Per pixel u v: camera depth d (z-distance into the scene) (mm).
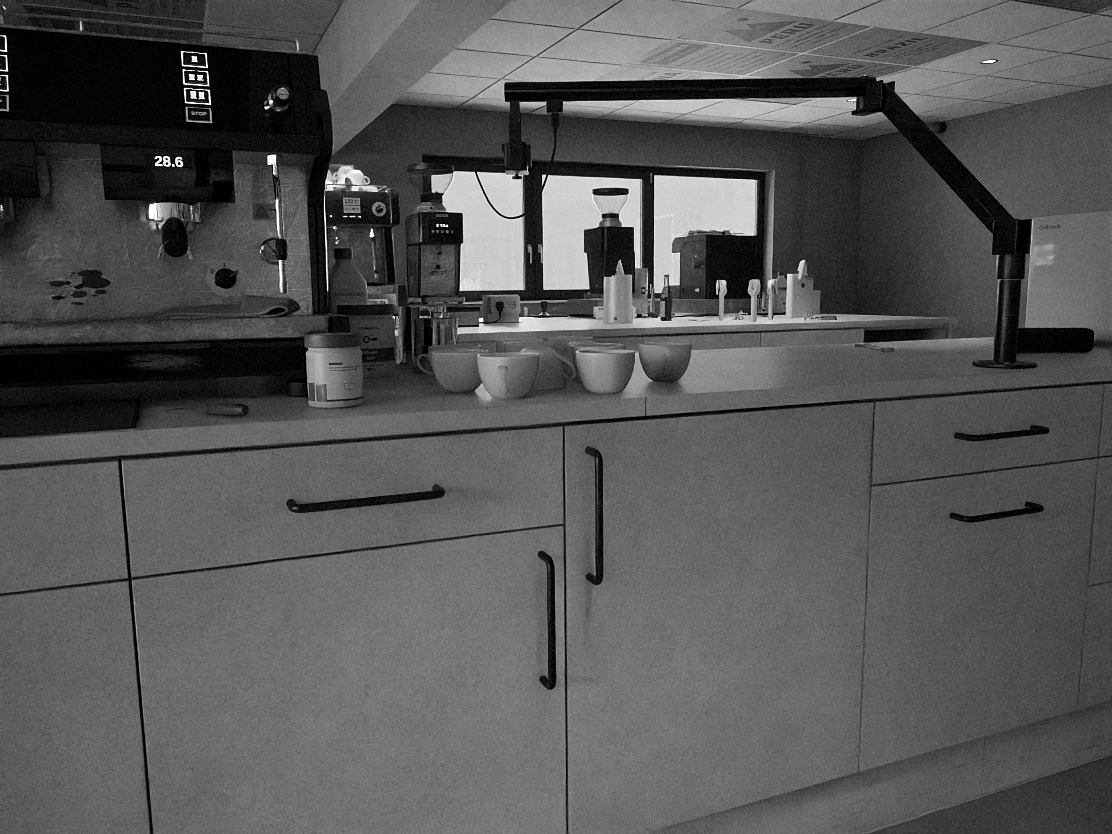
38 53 1209
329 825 1248
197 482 1117
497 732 1334
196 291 1440
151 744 1138
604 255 4949
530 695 1348
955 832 1720
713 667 1479
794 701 1560
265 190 1461
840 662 1591
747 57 5581
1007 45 5340
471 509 1269
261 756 1196
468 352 1497
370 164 6795
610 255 4964
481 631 1301
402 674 1261
